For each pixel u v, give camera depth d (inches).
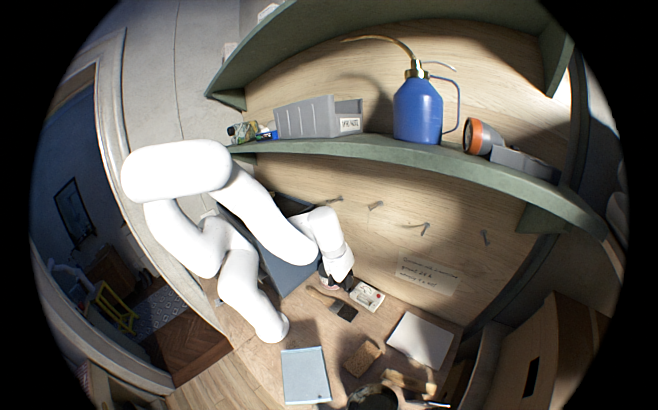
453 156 5.40
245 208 11.87
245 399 26.16
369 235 20.08
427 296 17.85
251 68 14.83
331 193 21.07
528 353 4.04
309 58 13.15
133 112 10.94
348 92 13.13
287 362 12.81
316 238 17.00
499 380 5.19
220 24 13.62
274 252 12.93
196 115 20.66
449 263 14.17
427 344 14.73
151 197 6.00
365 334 17.98
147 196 5.79
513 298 9.77
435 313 17.97
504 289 11.16
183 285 25.89
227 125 26.11
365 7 5.29
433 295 17.13
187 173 6.98
